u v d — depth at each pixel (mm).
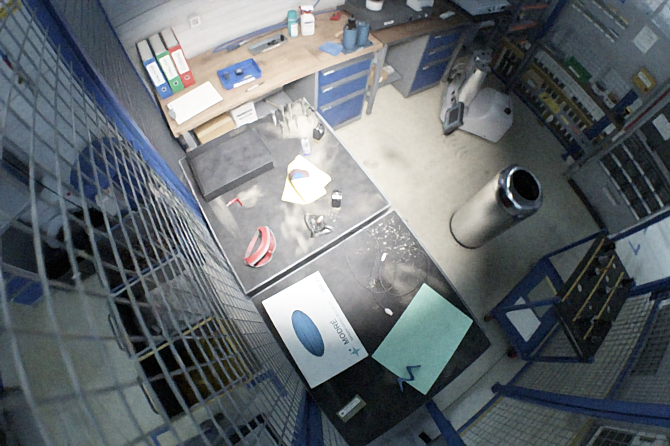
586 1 1477
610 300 1300
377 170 2472
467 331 1054
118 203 429
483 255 2238
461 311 1083
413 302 1087
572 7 1635
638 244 2352
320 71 1826
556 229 2359
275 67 1703
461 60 3128
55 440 1429
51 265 1861
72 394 138
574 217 2420
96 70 508
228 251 1133
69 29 381
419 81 2648
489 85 2997
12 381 1544
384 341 1031
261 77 1666
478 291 2129
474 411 1788
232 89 1623
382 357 1009
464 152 2598
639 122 1559
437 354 1016
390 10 1873
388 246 1169
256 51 1759
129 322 1565
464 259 2220
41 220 1870
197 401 1580
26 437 1336
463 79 2390
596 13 1467
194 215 1154
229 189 1216
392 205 2361
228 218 1182
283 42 1782
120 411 1649
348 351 900
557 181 2562
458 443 653
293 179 1176
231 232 1161
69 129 1521
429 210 2360
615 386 928
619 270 1373
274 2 1732
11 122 1128
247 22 1766
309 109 1301
